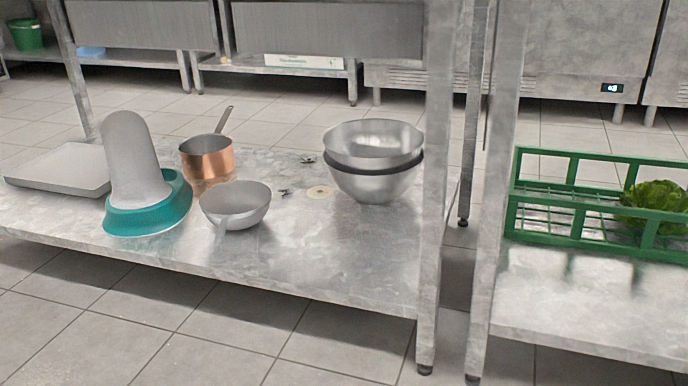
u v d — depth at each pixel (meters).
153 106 3.037
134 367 1.243
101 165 1.771
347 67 2.881
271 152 1.870
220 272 1.254
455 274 1.520
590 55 2.341
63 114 2.970
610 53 2.310
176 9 1.151
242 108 2.942
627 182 1.462
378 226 1.398
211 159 1.663
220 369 1.228
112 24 1.227
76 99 2.049
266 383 1.186
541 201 1.246
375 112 2.799
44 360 1.272
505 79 0.816
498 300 1.114
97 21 1.237
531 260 1.237
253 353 1.271
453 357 1.235
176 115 2.877
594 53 2.332
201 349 1.288
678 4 2.139
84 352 1.292
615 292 1.122
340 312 1.392
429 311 1.088
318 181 1.650
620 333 1.013
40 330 1.369
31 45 3.691
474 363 1.113
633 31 2.240
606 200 1.477
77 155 1.857
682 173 2.036
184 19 1.156
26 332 1.364
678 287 1.128
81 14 1.243
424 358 1.155
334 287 1.174
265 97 3.109
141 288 1.514
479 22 1.419
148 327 1.366
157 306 1.440
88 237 1.401
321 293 1.174
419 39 1.005
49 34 4.233
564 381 1.159
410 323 1.344
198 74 3.124
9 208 1.565
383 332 1.319
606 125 2.515
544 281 1.165
